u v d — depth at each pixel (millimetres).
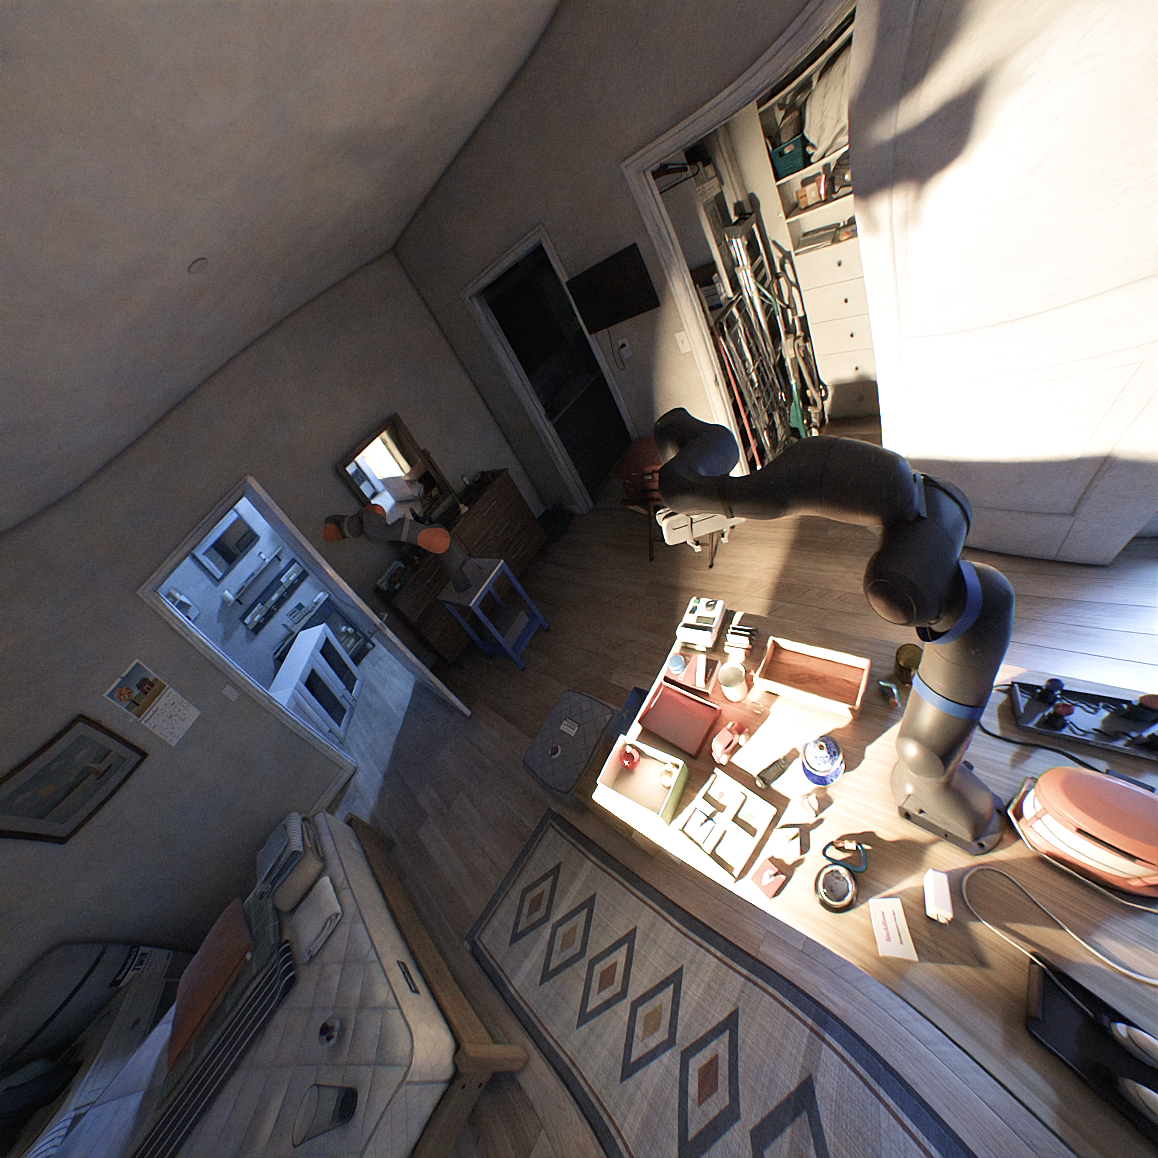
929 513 431
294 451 2730
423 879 2172
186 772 2375
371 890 1741
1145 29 815
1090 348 1015
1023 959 533
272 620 4116
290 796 2890
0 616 1752
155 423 2104
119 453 1984
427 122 1505
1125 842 476
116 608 2056
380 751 3230
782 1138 890
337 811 2997
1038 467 1230
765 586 2265
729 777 1015
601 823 1885
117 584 2051
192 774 2403
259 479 2592
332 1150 937
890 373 1475
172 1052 1325
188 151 875
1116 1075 468
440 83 1294
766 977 1126
